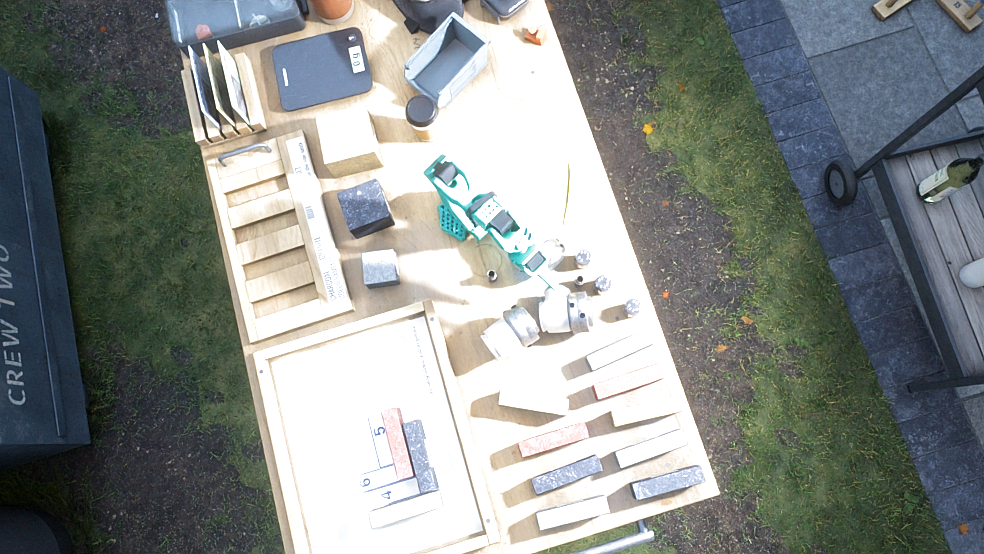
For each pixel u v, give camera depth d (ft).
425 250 4.541
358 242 4.576
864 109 7.576
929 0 7.836
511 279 4.470
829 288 7.138
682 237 7.343
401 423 4.169
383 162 4.696
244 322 4.489
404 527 4.117
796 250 7.245
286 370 4.364
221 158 4.545
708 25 7.882
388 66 4.859
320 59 4.831
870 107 7.578
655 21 7.926
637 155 7.571
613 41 7.898
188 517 6.930
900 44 7.730
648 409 4.116
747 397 6.936
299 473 4.217
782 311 7.109
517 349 4.178
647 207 7.438
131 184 7.776
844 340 7.012
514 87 4.776
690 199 7.432
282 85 4.799
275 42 4.945
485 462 4.218
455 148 4.694
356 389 4.316
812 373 6.955
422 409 4.269
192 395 7.206
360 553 4.095
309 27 4.959
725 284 7.203
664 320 7.151
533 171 4.630
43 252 7.020
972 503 6.621
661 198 7.451
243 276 4.487
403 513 4.010
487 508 4.051
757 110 7.620
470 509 4.122
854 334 7.021
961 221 6.444
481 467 4.213
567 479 4.048
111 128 7.950
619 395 4.271
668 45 7.849
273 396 4.288
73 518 6.979
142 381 7.269
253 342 4.388
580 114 4.707
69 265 7.592
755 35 7.838
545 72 4.791
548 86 4.766
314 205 4.564
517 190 4.604
